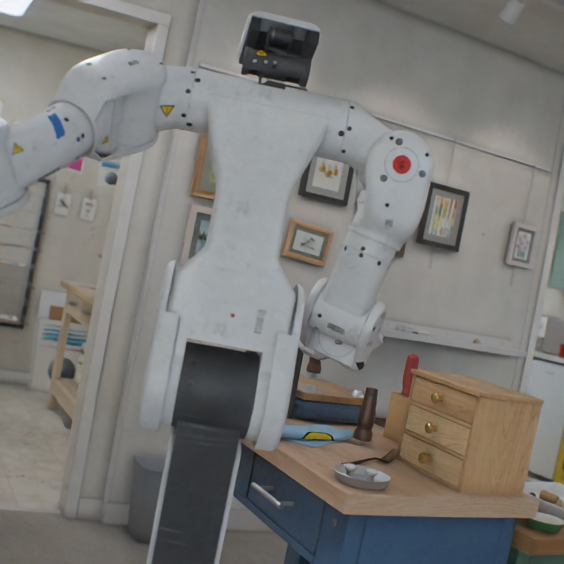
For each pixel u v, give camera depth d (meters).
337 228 3.640
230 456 1.234
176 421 1.228
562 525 1.644
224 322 1.237
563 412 5.685
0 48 5.453
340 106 1.298
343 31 3.577
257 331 1.240
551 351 6.571
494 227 4.012
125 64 1.230
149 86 1.217
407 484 1.537
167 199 3.304
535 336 4.222
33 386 5.580
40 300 5.690
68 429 4.725
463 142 3.874
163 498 1.238
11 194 1.113
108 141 1.239
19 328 5.663
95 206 5.805
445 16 3.646
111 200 5.869
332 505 1.429
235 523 3.532
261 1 3.404
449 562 1.552
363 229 1.315
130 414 3.308
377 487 1.448
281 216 1.263
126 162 3.299
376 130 1.296
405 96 3.737
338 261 1.347
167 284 1.233
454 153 3.876
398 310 3.810
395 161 1.280
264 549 3.363
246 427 1.225
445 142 3.847
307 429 1.808
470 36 3.854
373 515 1.466
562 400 5.716
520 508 1.565
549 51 3.811
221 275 1.244
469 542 1.569
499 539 1.604
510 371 4.132
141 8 3.222
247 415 1.215
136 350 3.299
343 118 1.290
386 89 3.692
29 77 5.553
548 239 4.211
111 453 3.323
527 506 1.573
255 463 1.815
